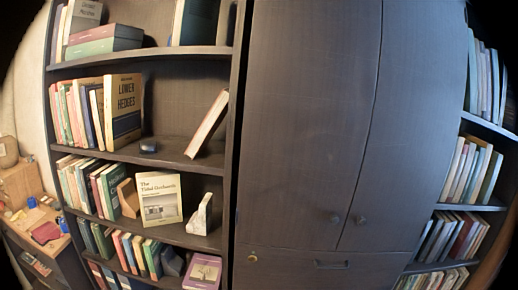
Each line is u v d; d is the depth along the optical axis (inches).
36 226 32.07
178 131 34.91
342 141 21.67
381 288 28.42
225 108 25.82
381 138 21.13
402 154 21.42
